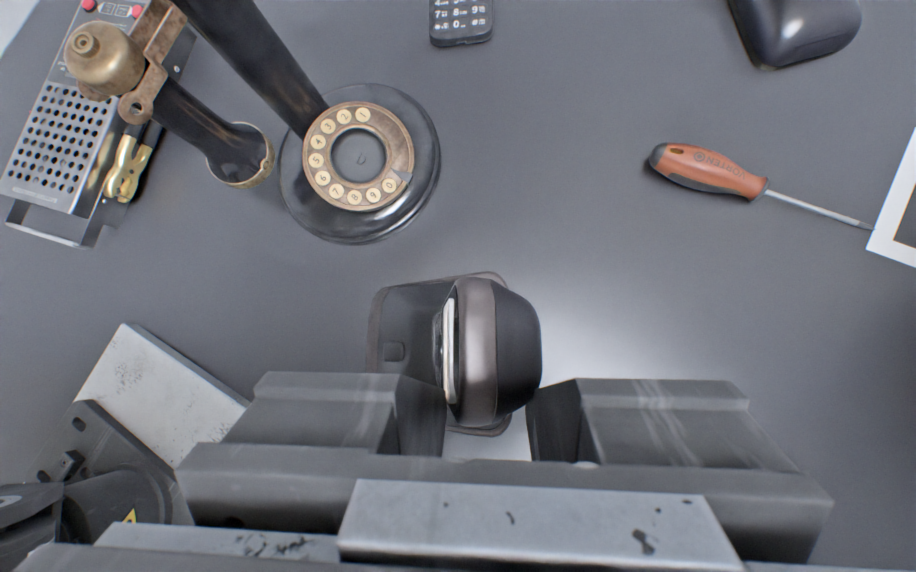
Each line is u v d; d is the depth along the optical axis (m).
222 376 0.330
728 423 0.060
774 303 0.276
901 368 0.258
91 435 0.311
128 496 0.270
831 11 0.273
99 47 0.177
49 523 0.210
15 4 0.425
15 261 0.383
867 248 0.273
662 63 0.317
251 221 0.351
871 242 0.273
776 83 0.301
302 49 0.373
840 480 0.253
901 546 0.243
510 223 0.315
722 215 0.291
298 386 0.070
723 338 0.277
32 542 0.196
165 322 0.347
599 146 0.314
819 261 0.276
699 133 0.304
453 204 0.325
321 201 0.318
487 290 0.126
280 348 0.327
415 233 0.325
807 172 0.287
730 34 0.313
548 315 0.298
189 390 0.315
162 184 0.372
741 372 0.272
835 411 0.260
